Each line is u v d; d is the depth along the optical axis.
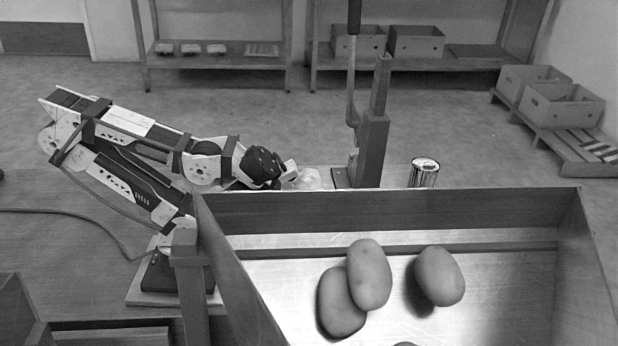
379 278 0.511
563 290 0.576
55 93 0.757
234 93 3.645
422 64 3.732
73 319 0.735
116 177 0.796
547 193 0.615
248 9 3.943
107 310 0.874
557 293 0.595
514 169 2.886
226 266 0.512
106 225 1.075
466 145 3.115
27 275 0.937
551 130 3.109
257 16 3.982
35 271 0.947
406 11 4.076
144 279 0.903
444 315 0.584
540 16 3.789
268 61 3.627
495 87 3.671
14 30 3.999
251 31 4.049
